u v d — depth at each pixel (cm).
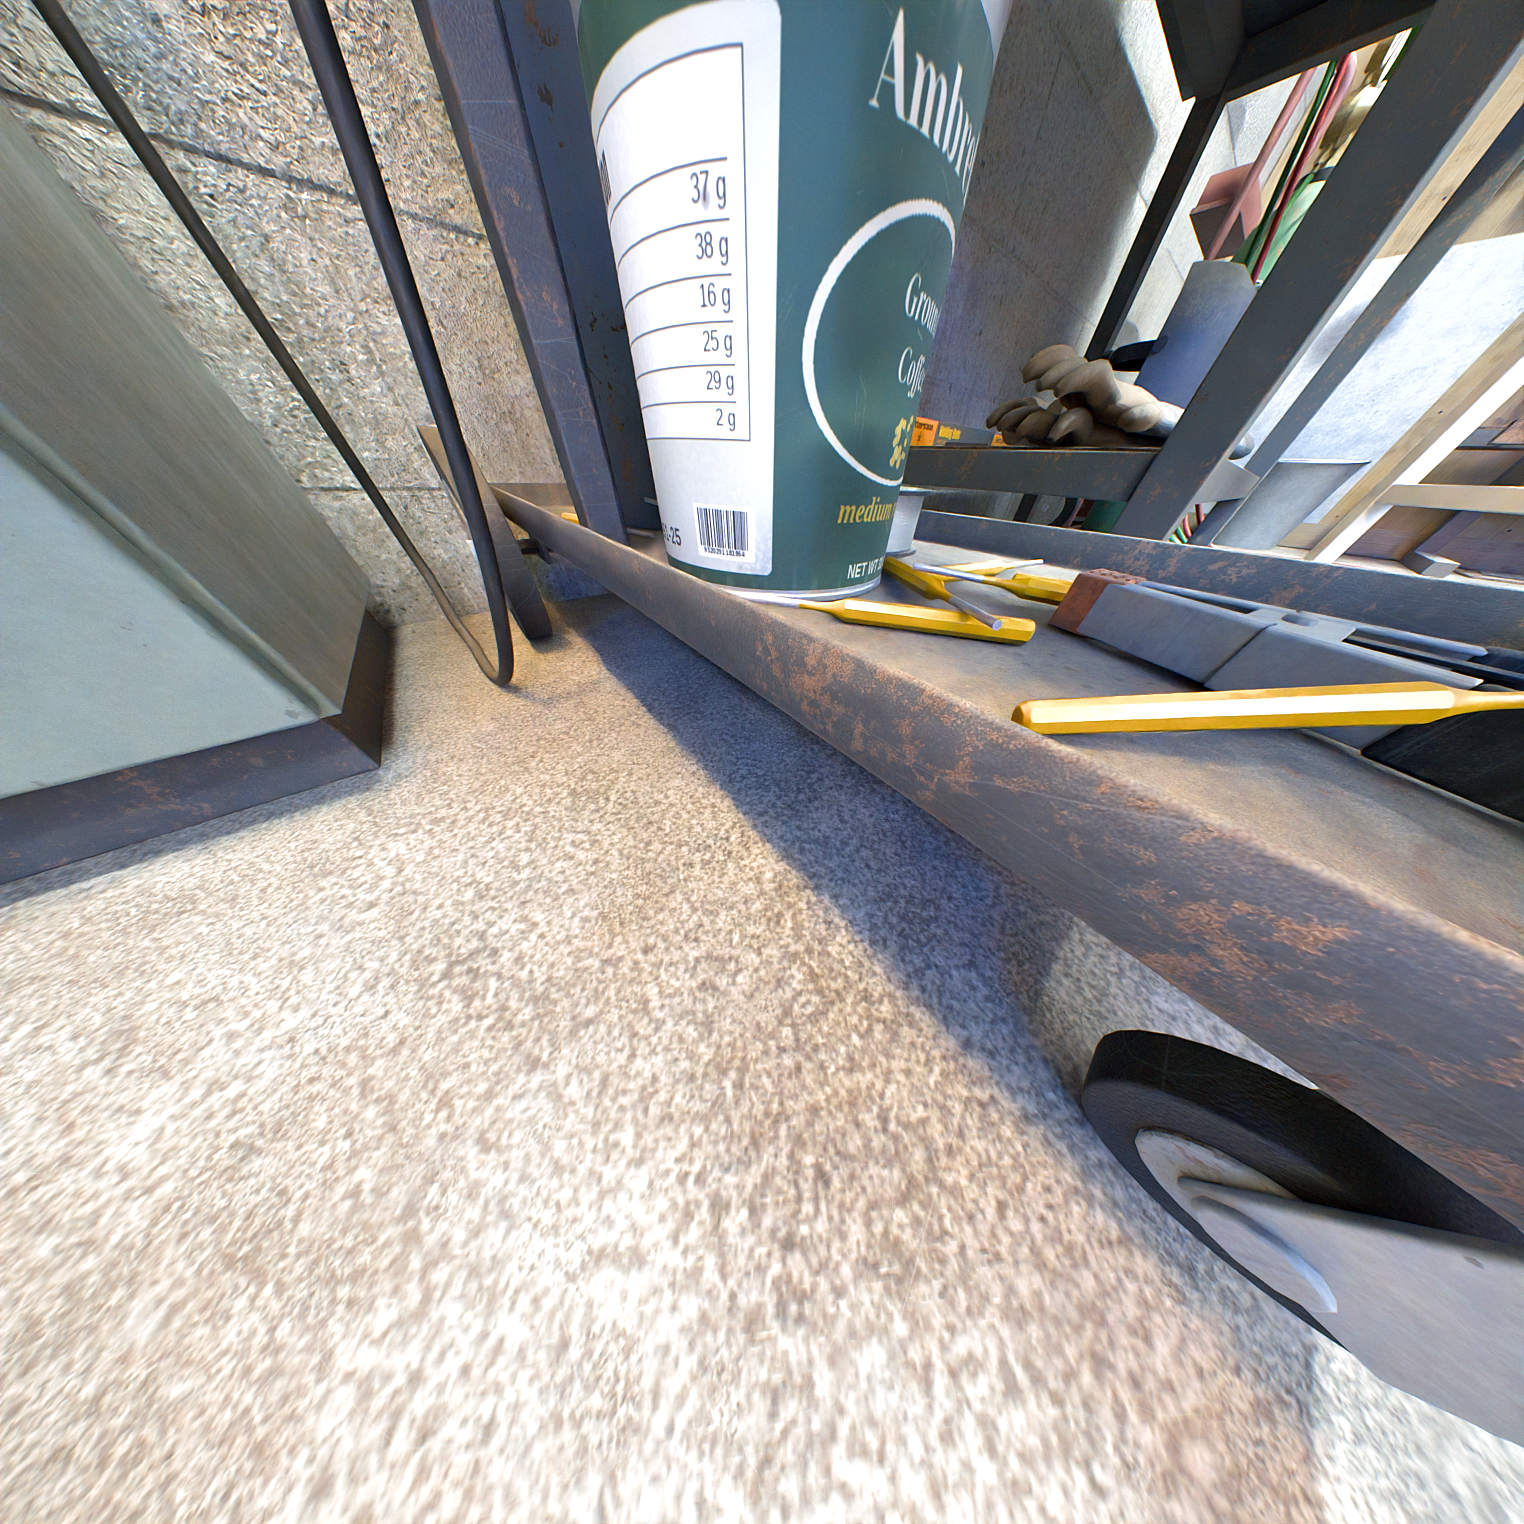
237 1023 14.0
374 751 25.5
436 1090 12.7
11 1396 8.4
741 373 12.4
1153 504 33.6
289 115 26.0
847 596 19.1
